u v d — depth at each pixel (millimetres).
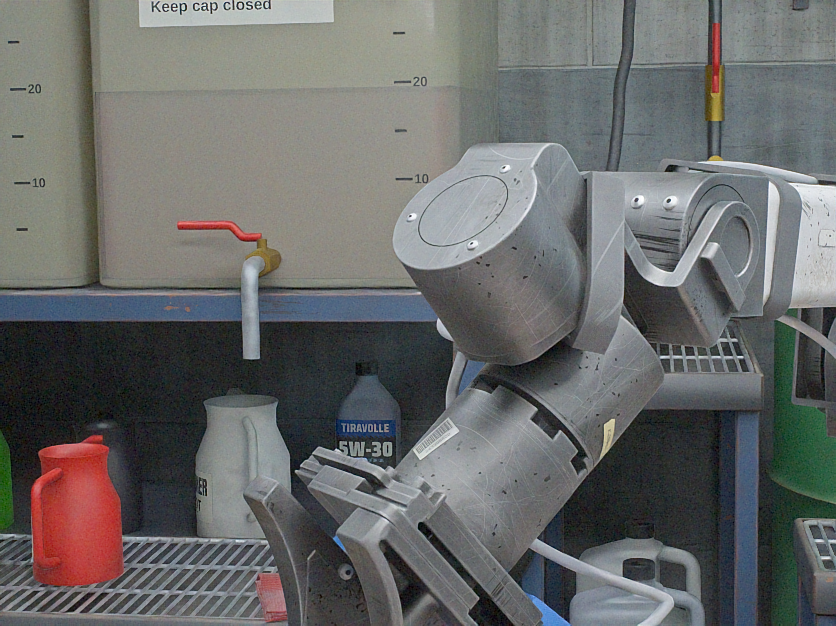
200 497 2460
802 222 705
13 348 2949
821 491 2266
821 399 859
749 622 2206
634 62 2733
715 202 638
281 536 605
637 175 657
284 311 2122
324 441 2887
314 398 2880
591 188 596
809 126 2705
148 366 2917
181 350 2904
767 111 2711
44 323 2935
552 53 2750
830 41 2685
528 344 580
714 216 629
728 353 2653
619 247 594
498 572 576
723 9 2702
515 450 590
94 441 2155
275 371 2884
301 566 609
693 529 2812
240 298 2128
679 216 624
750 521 2189
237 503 2428
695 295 618
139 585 2246
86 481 2075
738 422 2176
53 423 2955
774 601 2436
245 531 2433
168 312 2144
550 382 600
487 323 574
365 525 541
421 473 590
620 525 2829
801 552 1999
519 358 585
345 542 547
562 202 591
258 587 2006
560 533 2759
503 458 588
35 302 2169
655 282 617
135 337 2914
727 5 2701
